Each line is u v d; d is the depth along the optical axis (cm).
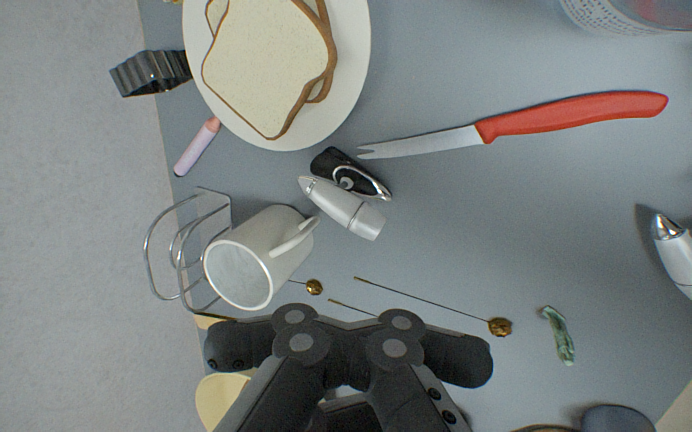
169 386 56.5
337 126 30.4
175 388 58.1
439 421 8.0
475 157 28.7
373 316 40.4
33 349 35.2
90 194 37.1
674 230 23.3
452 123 28.3
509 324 33.6
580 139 25.3
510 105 26.2
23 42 28.9
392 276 37.0
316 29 26.4
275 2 26.7
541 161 26.9
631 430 30.7
